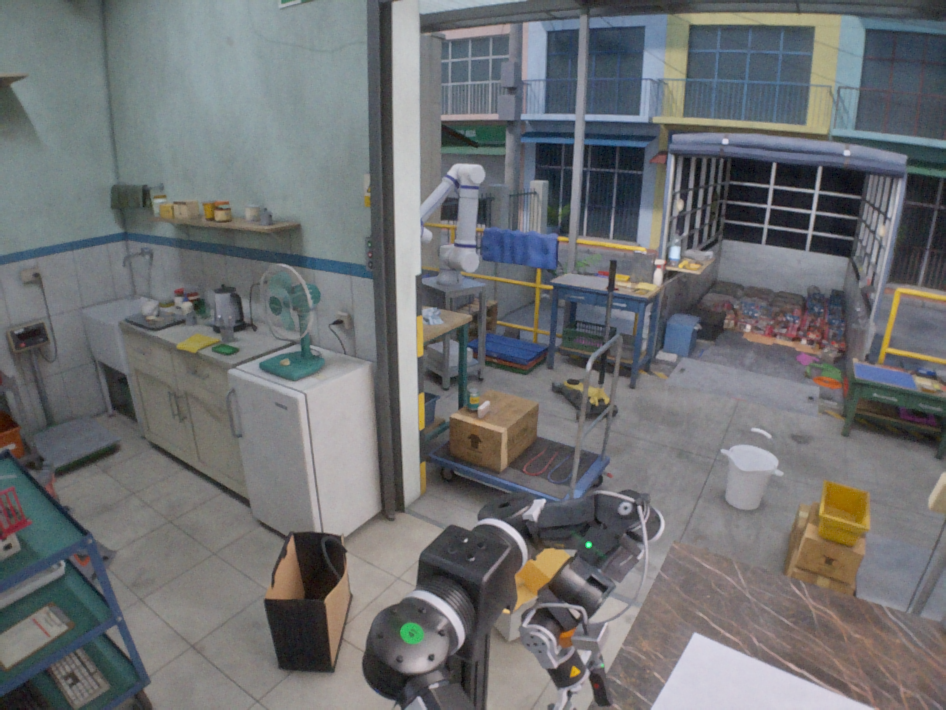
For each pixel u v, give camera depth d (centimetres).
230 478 284.4
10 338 306.2
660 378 453.8
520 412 302.8
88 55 312.3
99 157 337.5
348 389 242.5
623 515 78.3
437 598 72.2
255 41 245.0
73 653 167.7
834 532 200.3
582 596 77.7
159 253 346.8
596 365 478.9
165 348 281.6
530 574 231.4
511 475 288.4
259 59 247.0
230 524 270.7
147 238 350.6
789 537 262.4
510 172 953.0
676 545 146.8
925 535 255.6
